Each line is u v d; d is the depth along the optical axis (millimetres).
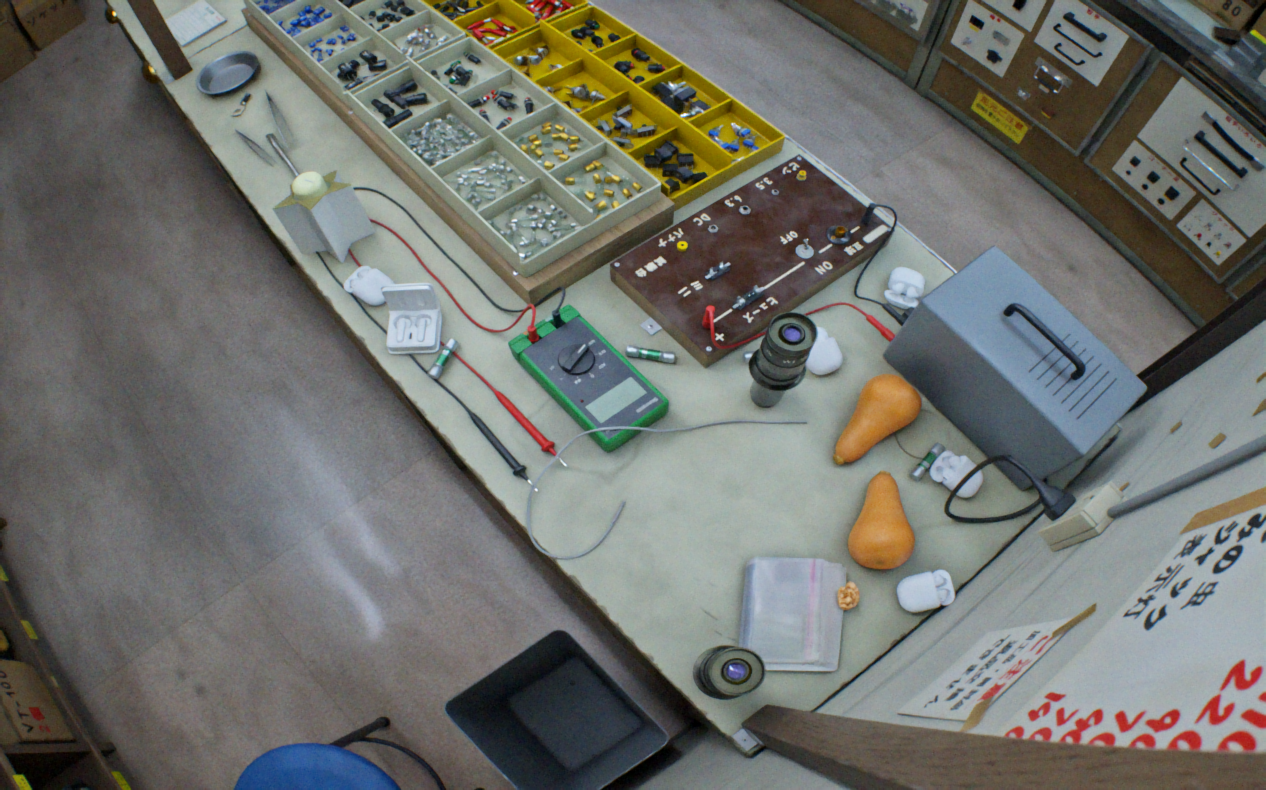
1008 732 371
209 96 1132
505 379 946
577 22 1161
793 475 906
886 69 2172
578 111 1076
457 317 975
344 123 1097
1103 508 604
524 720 1515
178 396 1767
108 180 2025
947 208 1980
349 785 1058
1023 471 674
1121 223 1867
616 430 881
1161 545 446
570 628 1591
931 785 275
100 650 1532
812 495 898
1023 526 884
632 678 1554
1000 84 1851
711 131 1073
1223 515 391
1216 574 333
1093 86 1612
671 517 888
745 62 2164
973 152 2058
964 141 2072
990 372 795
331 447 1725
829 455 915
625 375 905
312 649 1560
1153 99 1493
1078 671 375
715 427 926
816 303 987
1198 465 524
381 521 1666
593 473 905
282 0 1139
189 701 1502
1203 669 262
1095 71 1573
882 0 1920
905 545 815
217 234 1938
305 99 1120
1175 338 1854
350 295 987
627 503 893
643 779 1190
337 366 1797
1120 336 1852
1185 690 259
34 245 1944
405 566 1632
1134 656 333
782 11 2262
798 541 878
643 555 872
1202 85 1349
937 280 1003
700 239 970
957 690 511
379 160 1069
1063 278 1910
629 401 894
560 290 985
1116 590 445
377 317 975
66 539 1626
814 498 896
